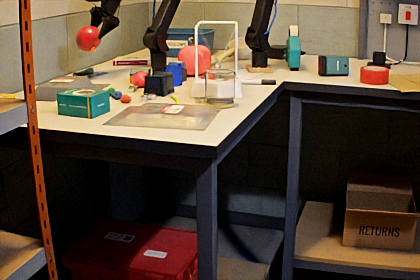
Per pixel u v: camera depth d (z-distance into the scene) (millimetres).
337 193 2591
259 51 1985
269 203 2714
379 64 2131
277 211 2714
